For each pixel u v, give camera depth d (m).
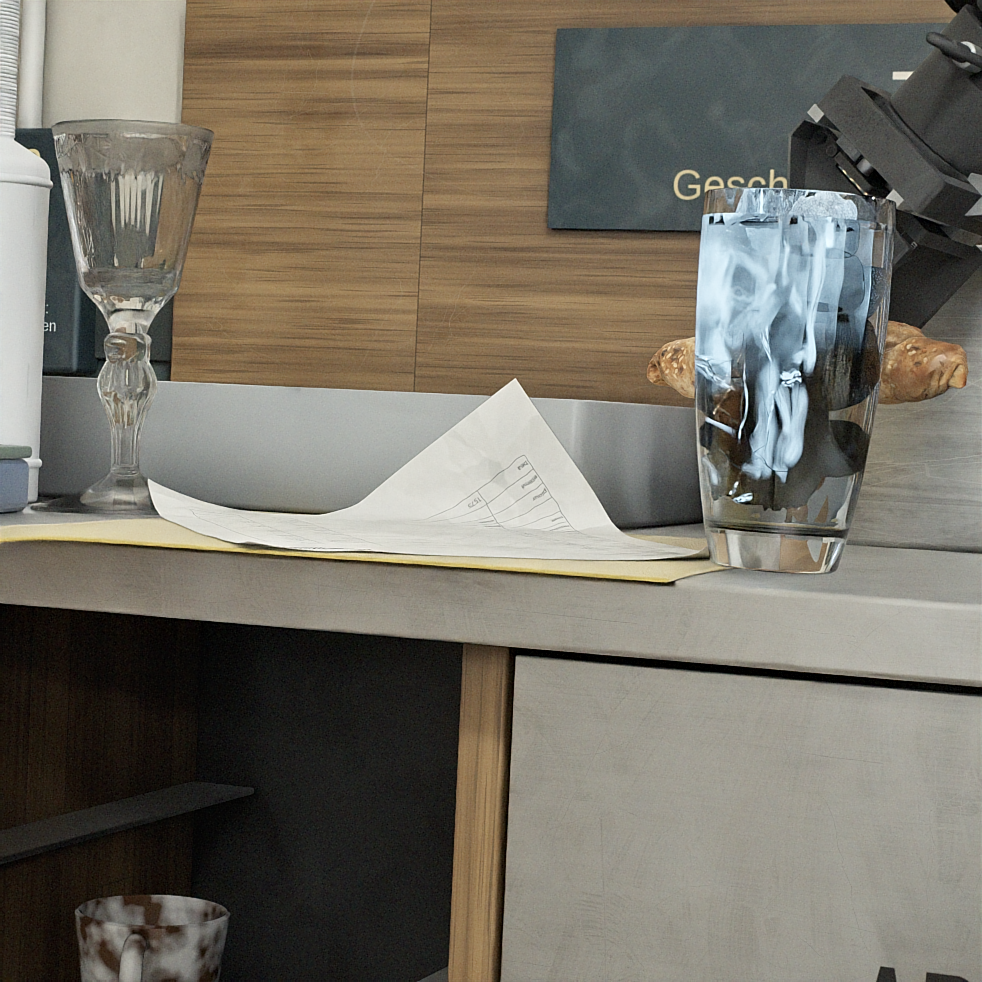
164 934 1.290
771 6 1.451
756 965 0.945
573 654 1.053
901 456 1.228
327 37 1.559
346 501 1.261
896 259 1.070
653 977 0.960
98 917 1.348
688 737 0.953
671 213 1.469
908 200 1.052
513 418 1.225
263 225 1.578
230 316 1.588
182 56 1.623
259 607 0.988
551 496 1.217
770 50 1.445
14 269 1.257
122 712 1.515
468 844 0.989
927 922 0.920
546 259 1.506
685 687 0.954
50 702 1.438
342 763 1.568
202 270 1.595
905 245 1.070
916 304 1.135
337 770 1.570
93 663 1.480
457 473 1.237
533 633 0.945
